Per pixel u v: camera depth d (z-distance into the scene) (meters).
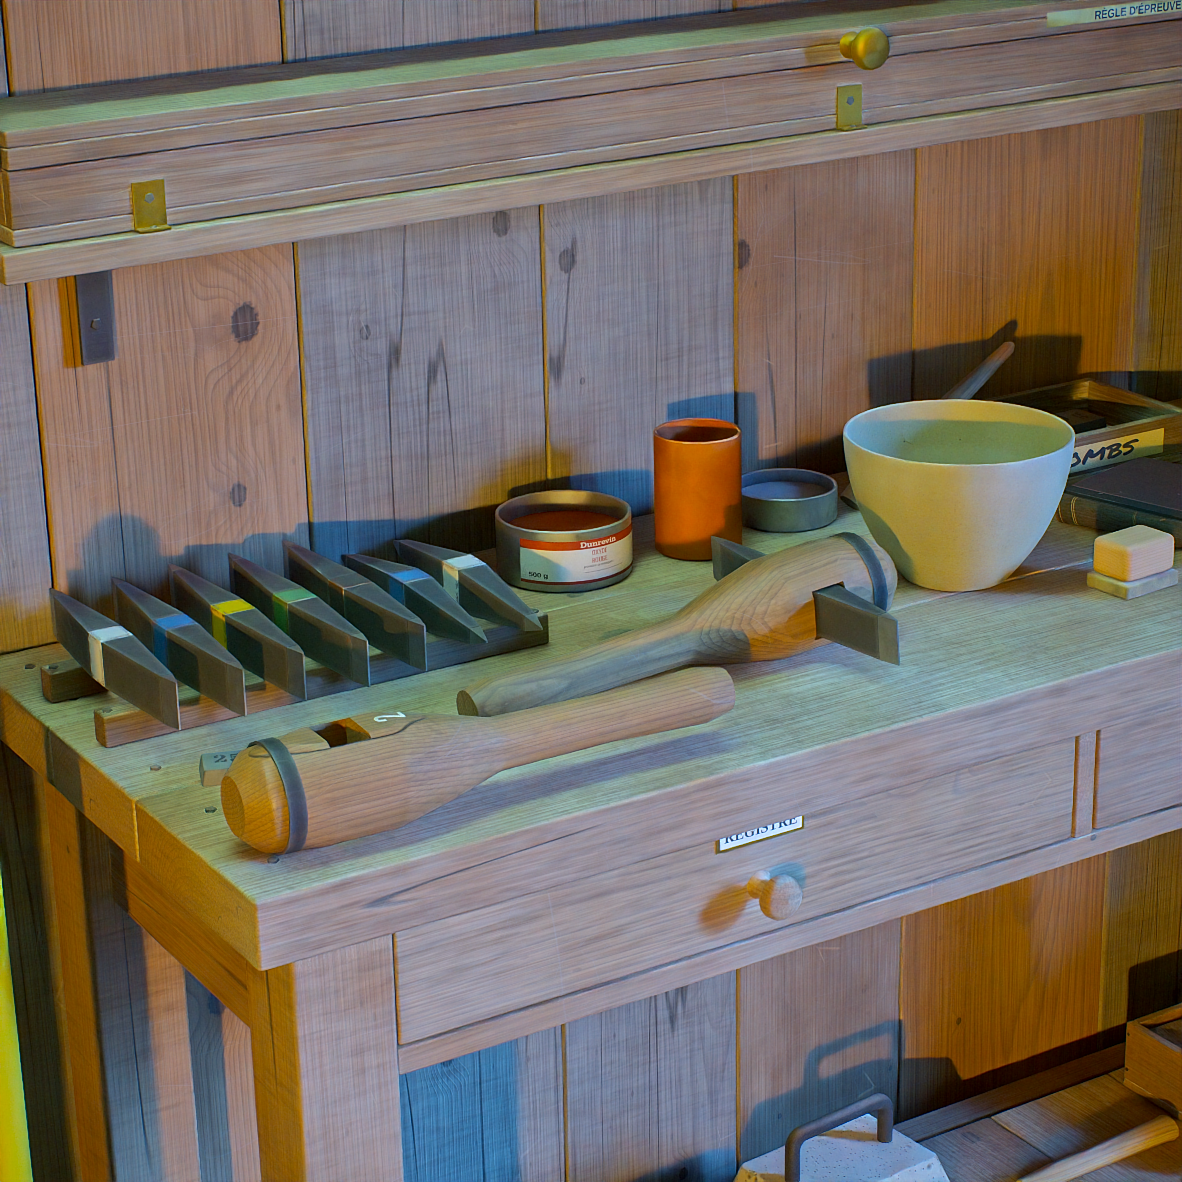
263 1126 1.925
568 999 1.961
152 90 2.029
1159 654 2.111
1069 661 2.098
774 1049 2.708
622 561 2.274
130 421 2.165
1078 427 2.583
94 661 2.028
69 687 2.061
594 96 2.131
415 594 2.114
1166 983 2.980
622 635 2.042
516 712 1.885
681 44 2.170
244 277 2.181
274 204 2.015
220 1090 2.384
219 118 1.972
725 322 2.435
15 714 2.079
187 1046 2.233
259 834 1.783
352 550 2.302
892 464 2.176
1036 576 2.272
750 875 2.017
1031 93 2.353
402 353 2.274
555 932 1.938
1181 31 2.421
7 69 2.042
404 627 2.044
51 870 2.240
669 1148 2.674
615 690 1.920
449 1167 2.539
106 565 2.189
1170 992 2.987
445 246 2.267
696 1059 2.659
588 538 2.244
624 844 1.891
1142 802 2.210
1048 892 2.847
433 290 2.273
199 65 2.112
